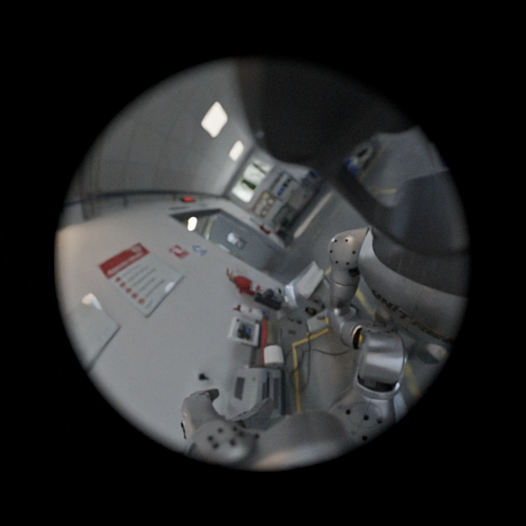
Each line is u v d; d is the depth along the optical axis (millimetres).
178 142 942
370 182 1177
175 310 540
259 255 3569
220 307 781
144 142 473
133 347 228
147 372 197
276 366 373
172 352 356
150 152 671
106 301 230
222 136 1629
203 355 448
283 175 3512
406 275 52
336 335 162
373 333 70
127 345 210
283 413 165
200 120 858
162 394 165
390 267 71
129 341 230
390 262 71
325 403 130
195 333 521
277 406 173
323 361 239
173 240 937
